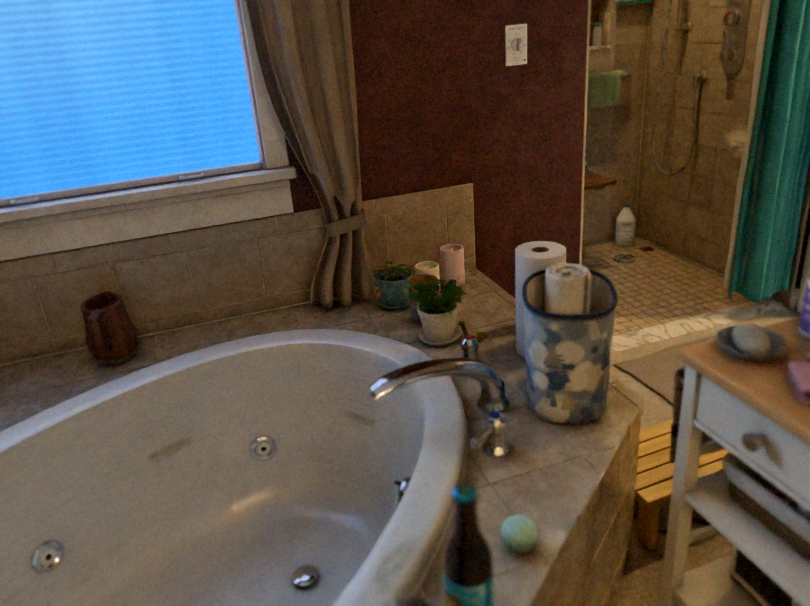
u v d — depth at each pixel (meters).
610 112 3.532
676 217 3.514
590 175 3.399
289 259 2.092
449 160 2.158
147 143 1.860
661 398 2.382
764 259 2.736
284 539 1.798
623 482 1.502
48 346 1.949
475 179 2.213
